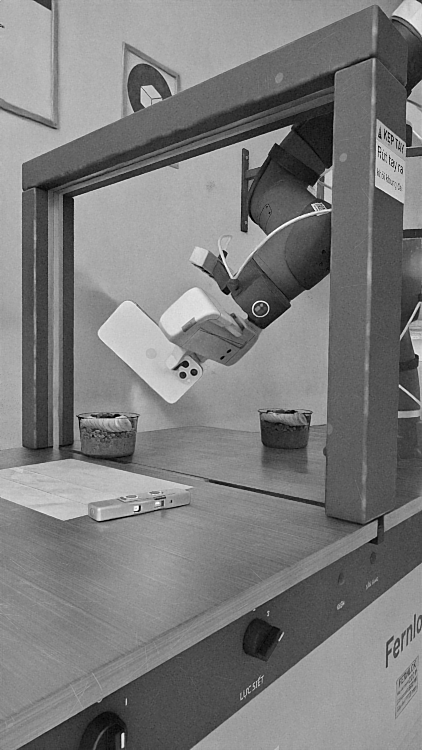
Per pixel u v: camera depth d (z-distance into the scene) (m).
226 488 0.728
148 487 0.726
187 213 1.603
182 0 1.554
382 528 0.606
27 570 0.439
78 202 1.309
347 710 0.682
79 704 0.293
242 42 1.773
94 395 1.367
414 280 0.822
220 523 0.572
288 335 2.055
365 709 0.735
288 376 2.065
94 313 1.357
